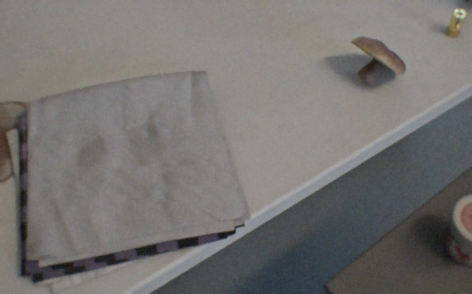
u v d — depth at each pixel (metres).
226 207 0.469
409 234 0.797
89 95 0.522
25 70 0.576
